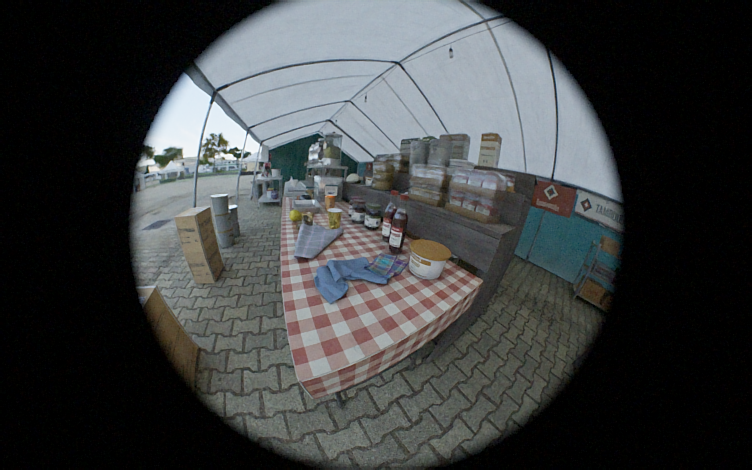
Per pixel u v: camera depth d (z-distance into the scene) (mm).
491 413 378
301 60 1107
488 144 984
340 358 215
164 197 3717
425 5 484
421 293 406
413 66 1648
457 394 545
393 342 259
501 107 1456
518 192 774
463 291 420
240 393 374
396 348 272
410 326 298
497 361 702
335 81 1925
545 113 1032
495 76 1100
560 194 1626
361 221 919
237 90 1050
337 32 774
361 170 7899
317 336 248
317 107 3081
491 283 784
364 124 4091
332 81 1901
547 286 1501
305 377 169
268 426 279
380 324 298
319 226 744
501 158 2332
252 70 877
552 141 1255
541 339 764
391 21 716
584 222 1307
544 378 440
